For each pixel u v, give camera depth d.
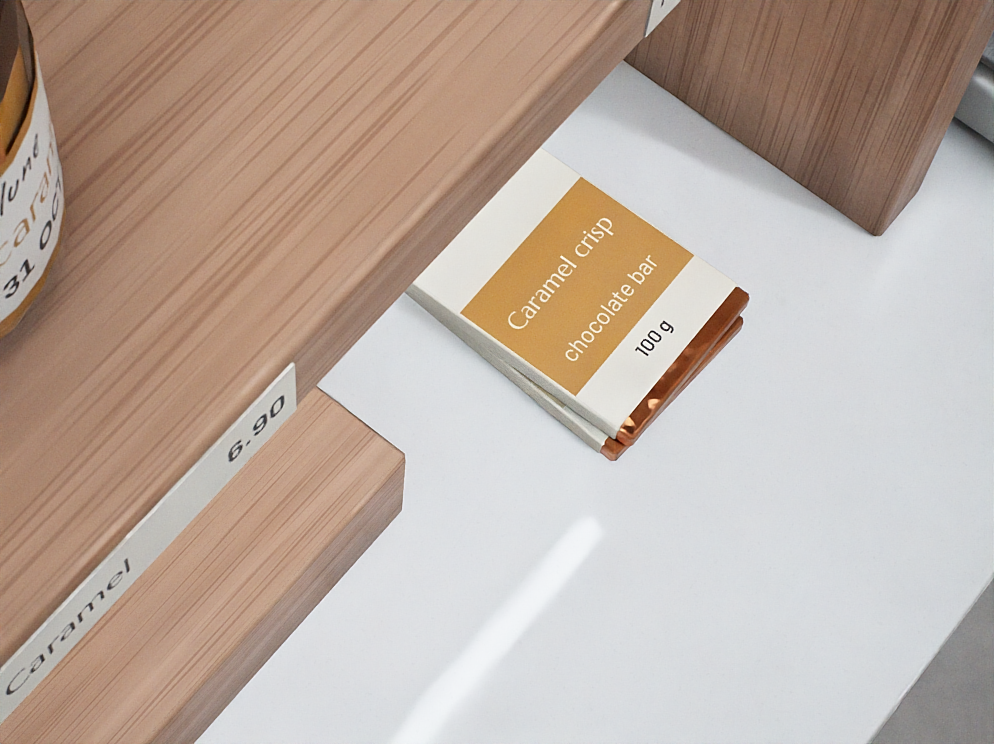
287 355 0.451
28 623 0.423
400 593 0.809
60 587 0.426
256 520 0.763
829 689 0.805
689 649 0.807
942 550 0.831
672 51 0.882
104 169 0.464
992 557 0.831
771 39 0.833
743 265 0.876
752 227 0.884
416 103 0.476
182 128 0.469
